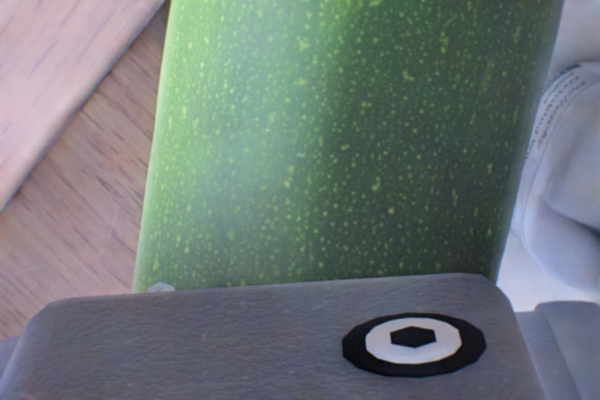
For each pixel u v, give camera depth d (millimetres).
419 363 77
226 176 158
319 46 157
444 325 80
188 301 87
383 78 157
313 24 157
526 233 933
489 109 163
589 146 846
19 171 262
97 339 83
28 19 255
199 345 81
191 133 163
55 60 257
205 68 164
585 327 146
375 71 157
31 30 256
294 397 74
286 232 154
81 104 262
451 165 160
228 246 156
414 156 157
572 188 850
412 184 157
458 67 160
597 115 854
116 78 553
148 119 557
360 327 82
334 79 156
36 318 88
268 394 75
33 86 258
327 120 155
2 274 570
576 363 138
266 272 154
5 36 256
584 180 844
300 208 154
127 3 255
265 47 159
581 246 923
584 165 846
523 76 167
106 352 81
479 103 162
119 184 563
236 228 156
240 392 75
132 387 77
